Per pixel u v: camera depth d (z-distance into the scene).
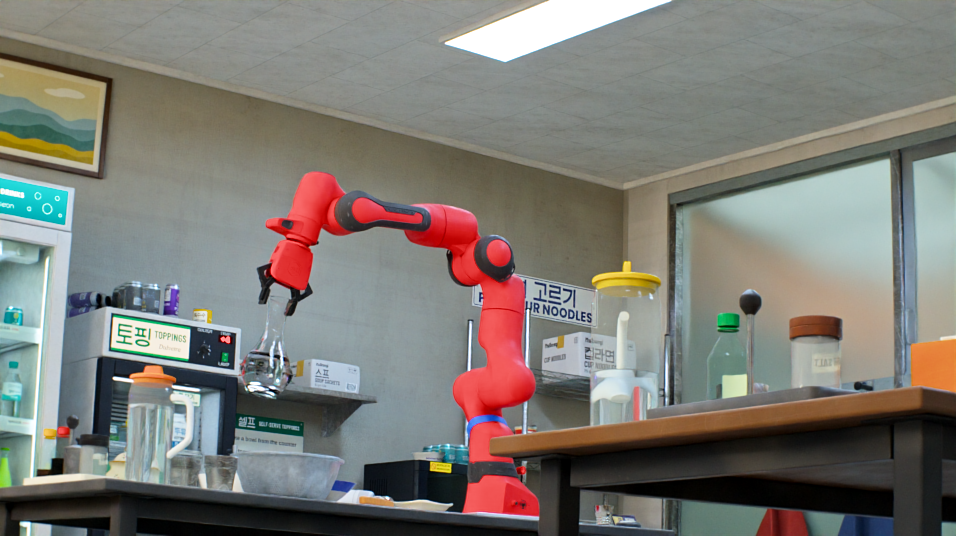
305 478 3.622
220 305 6.925
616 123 7.486
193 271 6.866
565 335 7.721
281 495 3.626
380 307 7.439
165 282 6.776
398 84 7.052
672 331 8.076
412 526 3.767
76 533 5.859
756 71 6.719
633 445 2.144
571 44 6.503
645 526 7.987
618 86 6.981
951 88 6.791
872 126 7.249
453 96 7.189
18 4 6.181
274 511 3.546
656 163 8.091
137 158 6.771
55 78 6.564
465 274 4.306
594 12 6.083
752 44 6.413
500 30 6.304
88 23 6.386
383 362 7.407
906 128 7.093
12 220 5.632
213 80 7.026
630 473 2.189
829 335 1.972
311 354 7.175
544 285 8.057
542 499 2.302
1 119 6.389
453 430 7.596
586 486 2.268
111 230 6.651
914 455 1.817
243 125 7.119
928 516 1.803
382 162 7.558
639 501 8.048
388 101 7.283
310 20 6.326
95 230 6.605
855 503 2.692
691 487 2.456
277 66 6.861
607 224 8.385
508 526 3.873
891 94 6.913
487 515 3.847
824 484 2.624
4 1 6.149
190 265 6.861
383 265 7.482
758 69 6.694
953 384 1.974
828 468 2.379
